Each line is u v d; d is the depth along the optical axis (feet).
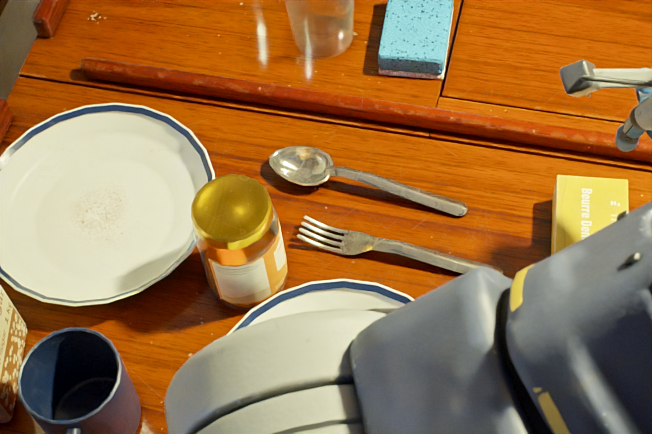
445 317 1.261
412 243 3.370
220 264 3.057
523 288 1.235
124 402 2.940
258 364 1.357
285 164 3.530
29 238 3.445
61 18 3.952
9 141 3.675
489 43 3.765
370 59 3.761
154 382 3.182
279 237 3.121
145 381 3.186
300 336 1.367
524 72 3.689
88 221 3.473
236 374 1.363
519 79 3.675
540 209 3.404
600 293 1.149
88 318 3.306
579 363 1.144
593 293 1.154
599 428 1.137
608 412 1.141
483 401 1.188
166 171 3.543
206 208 3.027
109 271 3.372
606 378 1.149
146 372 3.200
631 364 1.141
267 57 3.795
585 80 2.243
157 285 3.350
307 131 3.618
